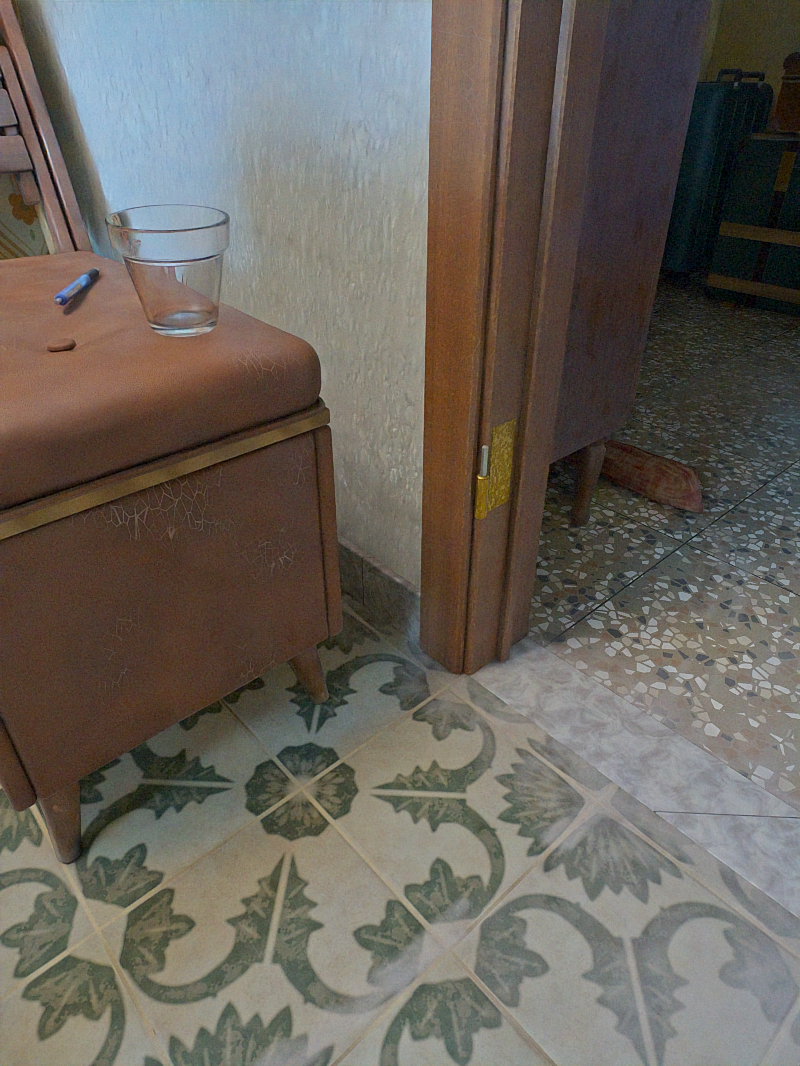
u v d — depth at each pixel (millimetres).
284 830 638
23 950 552
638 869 607
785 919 571
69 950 552
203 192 844
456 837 632
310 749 715
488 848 623
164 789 675
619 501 1124
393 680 795
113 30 861
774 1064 488
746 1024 508
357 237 667
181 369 488
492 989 528
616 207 763
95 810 656
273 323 835
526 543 761
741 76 1938
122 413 459
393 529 806
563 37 491
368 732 733
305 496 601
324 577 666
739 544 1022
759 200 1876
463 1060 490
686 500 1081
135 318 569
